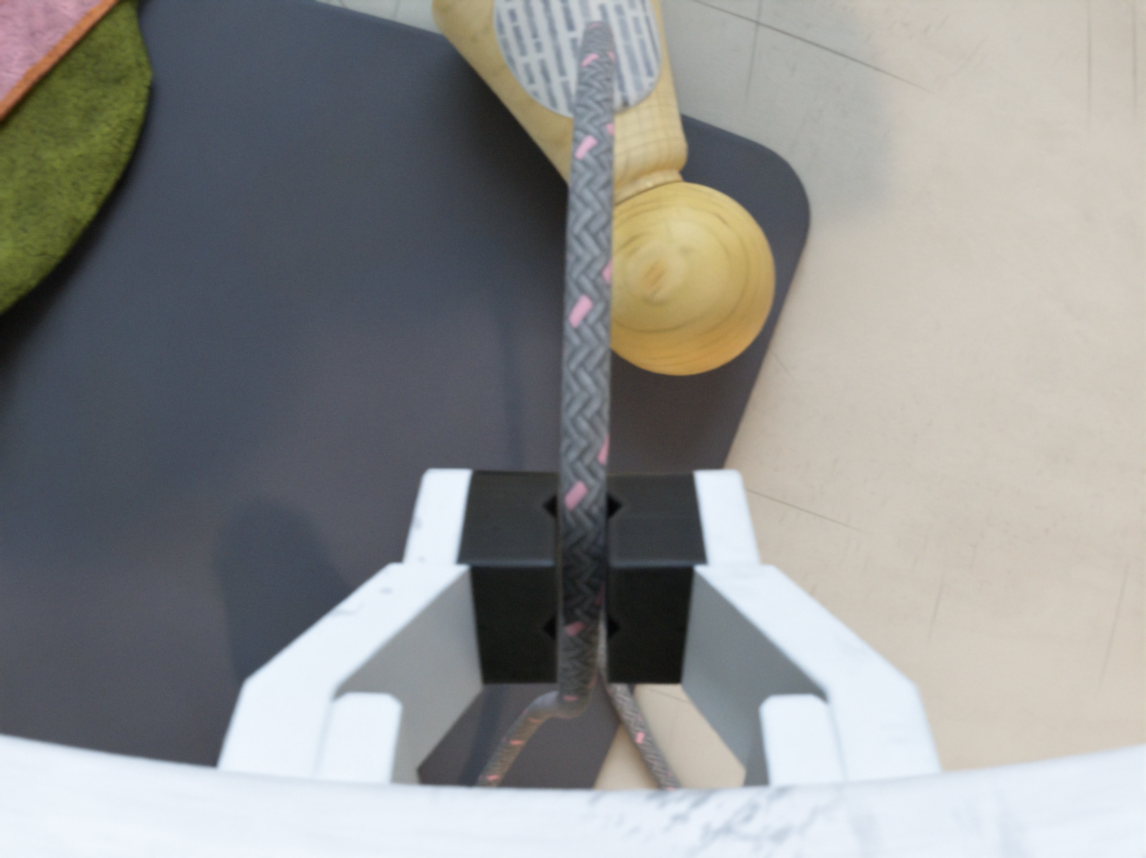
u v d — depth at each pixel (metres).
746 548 0.087
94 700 0.223
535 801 0.055
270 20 0.220
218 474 0.221
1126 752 0.055
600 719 0.219
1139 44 0.216
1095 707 0.218
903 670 0.220
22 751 0.055
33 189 0.213
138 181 0.221
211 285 0.221
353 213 0.219
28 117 0.213
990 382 0.219
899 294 0.219
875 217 0.219
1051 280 0.218
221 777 0.056
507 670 0.094
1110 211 0.217
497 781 0.206
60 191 0.213
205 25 0.220
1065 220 0.217
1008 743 0.219
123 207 0.221
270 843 0.050
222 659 0.221
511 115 0.218
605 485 0.093
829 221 0.220
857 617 0.220
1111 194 0.217
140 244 0.221
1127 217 0.217
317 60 0.219
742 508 0.092
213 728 0.222
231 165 0.220
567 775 0.219
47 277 0.222
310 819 0.053
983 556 0.219
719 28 0.220
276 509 0.221
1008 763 0.219
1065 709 0.218
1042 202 0.218
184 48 0.221
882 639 0.220
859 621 0.220
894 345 0.219
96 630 0.223
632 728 0.214
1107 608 0.218
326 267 0.220
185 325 0.221
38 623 0.223
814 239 0.220
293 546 0.221
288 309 0.220
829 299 0.220
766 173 0.216
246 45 0.220
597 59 0.104
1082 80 0.217
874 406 0.220
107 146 0.213
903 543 0.220
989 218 0.218
